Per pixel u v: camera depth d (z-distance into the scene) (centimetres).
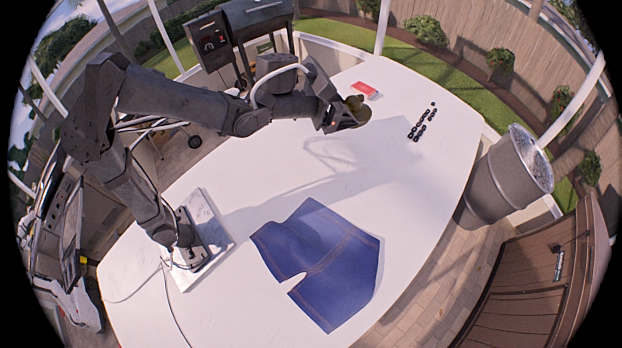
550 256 30.3
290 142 53.3
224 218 41.4
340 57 156.5
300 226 39.9
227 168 49.4
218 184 46.6
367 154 49.9
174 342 21.6
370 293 30.0
